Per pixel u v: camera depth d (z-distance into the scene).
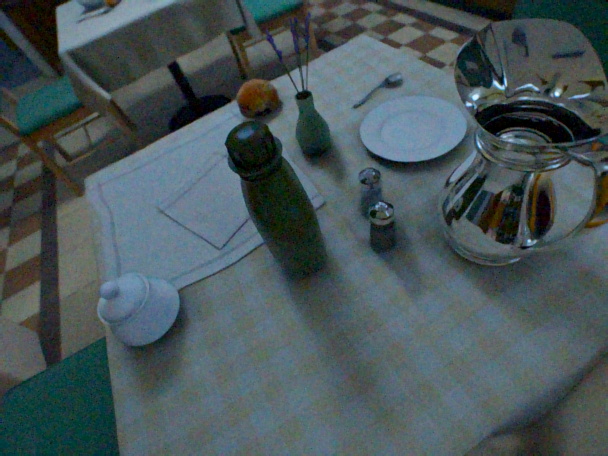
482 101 0.323
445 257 0.446
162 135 2.198
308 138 0.586
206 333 0.457
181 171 0.685
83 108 1.722
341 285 0.455
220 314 0.469
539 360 0.352
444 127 0.581
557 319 0.372
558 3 0.824
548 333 0.366
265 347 0.427
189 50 1.570
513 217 0.341
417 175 0.543
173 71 1.945
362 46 0.833
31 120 1.645
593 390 0.914
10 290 1.642
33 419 0.712
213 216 0.583
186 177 0.670
